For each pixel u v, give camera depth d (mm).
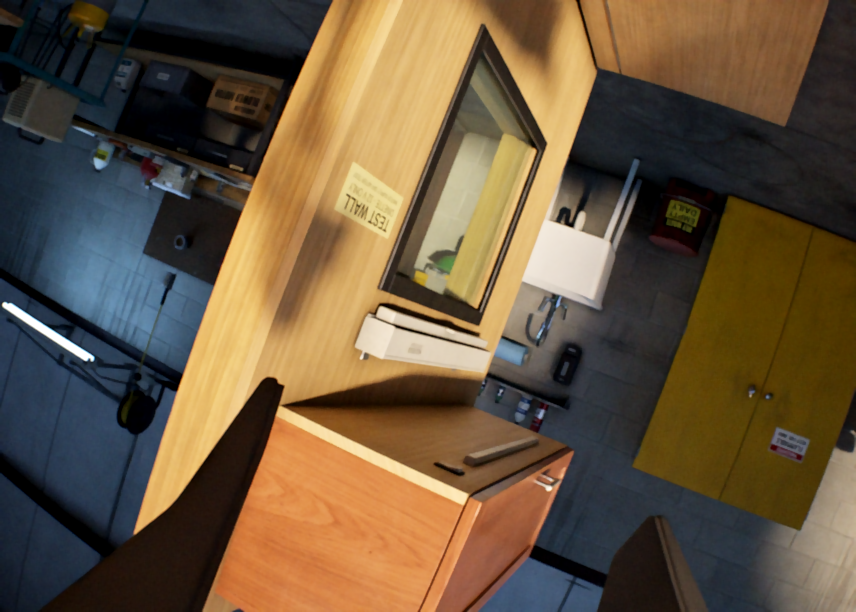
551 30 1573
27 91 3323
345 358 1197
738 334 3832
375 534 974
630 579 105
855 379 3564
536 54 1535
